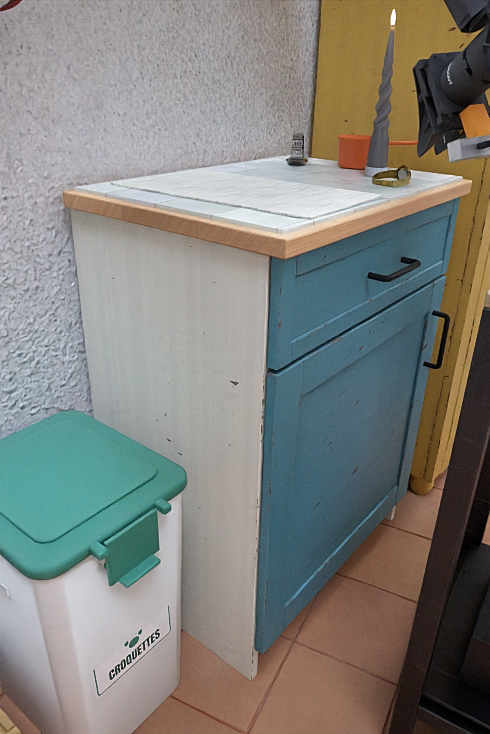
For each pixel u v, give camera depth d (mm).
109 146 925
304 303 745
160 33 935
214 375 809
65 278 936
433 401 1362
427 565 745
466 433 647
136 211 779
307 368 797
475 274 1206
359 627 1135
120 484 789
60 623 715
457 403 1400
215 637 1053
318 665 1059
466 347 1320
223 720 964
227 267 724
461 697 851
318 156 1330
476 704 842
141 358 902
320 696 1006
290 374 764
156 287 822
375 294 906
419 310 1069
